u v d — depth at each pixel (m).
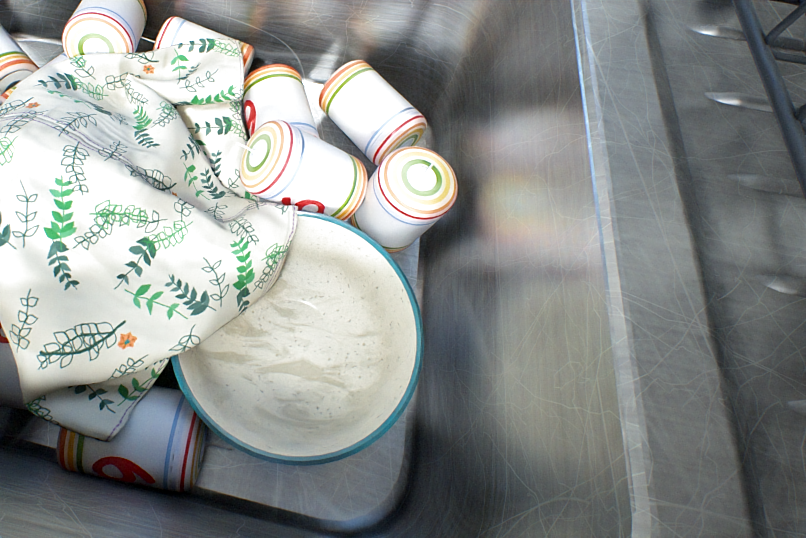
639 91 0.219
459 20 0.374
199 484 0.311
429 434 0.303
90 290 0.281
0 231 0.261
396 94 0.400
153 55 0.385
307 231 0.341
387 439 0.325
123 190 0.289
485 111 0.334
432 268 0.367
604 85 0.221
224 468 0.316
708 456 0.150
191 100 0.381
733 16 0.252
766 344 0.172
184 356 0.296
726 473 0.147
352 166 0.352
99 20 0.365
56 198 0.273
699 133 0.216
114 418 0.271
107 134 0.320
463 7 0.366
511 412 0.220
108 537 0.175
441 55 0.404
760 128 0.218
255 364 0.340
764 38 0.208
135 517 0.215
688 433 0.153
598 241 0.188
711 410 0.156
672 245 0.183
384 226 0.347
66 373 0.265
